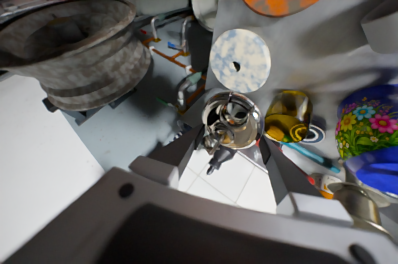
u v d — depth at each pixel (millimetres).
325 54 136
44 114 398
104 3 313
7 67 144
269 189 364
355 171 107
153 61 598
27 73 176
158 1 606
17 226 240
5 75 457
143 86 512
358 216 140
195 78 371
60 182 306
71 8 297
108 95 299
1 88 430
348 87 143
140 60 343
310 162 304
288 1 108
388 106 95
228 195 346
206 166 381
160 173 58
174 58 586
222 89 326
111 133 399
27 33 247
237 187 359
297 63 167
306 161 313
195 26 844
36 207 267
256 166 398
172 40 714
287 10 114
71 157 343
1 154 311
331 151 234
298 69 172
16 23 227
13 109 390
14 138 341
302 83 183
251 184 367
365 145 98
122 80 305
